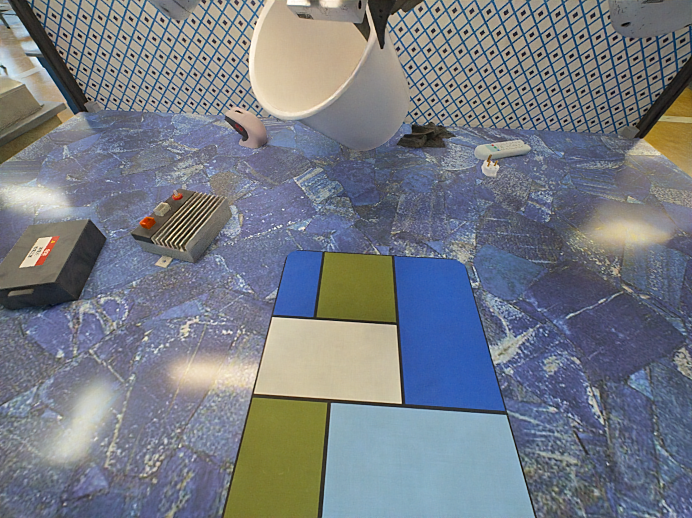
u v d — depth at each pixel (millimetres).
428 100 927
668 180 795
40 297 489
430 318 499
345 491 346
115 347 458
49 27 838
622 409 414
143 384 423
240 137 903
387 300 521
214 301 516
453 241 626
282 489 346
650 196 745
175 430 386
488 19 767
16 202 680
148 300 515
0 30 4313
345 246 610
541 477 361
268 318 496
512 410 410
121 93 967
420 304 517
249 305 512
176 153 834
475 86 889
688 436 393
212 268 564
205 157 824
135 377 429
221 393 417
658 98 880
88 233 560
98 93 971
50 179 741
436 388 424
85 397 410
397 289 537
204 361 446
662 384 438
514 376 441
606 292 546
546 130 975
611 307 525
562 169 820
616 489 354
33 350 452
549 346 474
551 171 812
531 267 582
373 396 416
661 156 878
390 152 862
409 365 446
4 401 404
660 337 488
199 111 997
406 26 788
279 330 479
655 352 470
